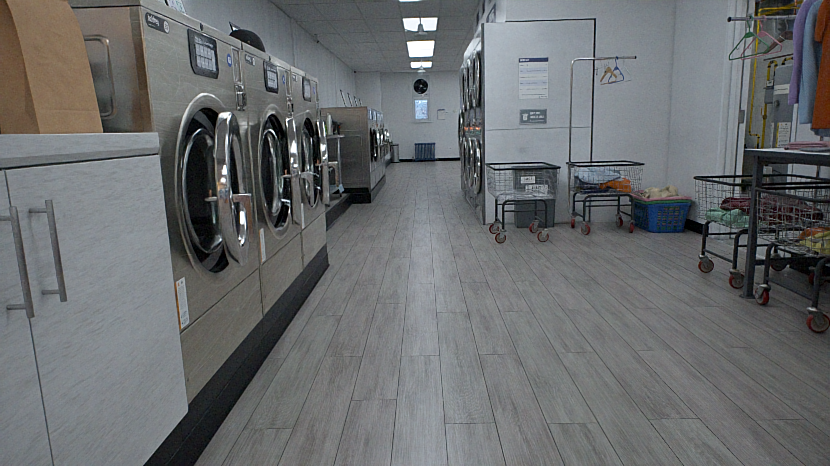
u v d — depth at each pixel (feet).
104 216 4.290
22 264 3.214
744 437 6.041
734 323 9.428
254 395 7.348
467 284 12.249
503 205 16.210
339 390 7.418
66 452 3.769
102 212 4.265
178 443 5.590
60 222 3.770
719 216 11.736
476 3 26.487
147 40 5.121
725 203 12.320
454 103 57.664
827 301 10.409
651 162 19.133
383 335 9.357
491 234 17.858
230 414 6.868
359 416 6.728
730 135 15.551
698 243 15.652
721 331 9.088
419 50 41.669
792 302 10.412
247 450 6.076
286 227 10.045
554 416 6.594
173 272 5.522
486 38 18.453
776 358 8.004
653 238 16.504
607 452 5.840
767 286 10.110
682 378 7.469
